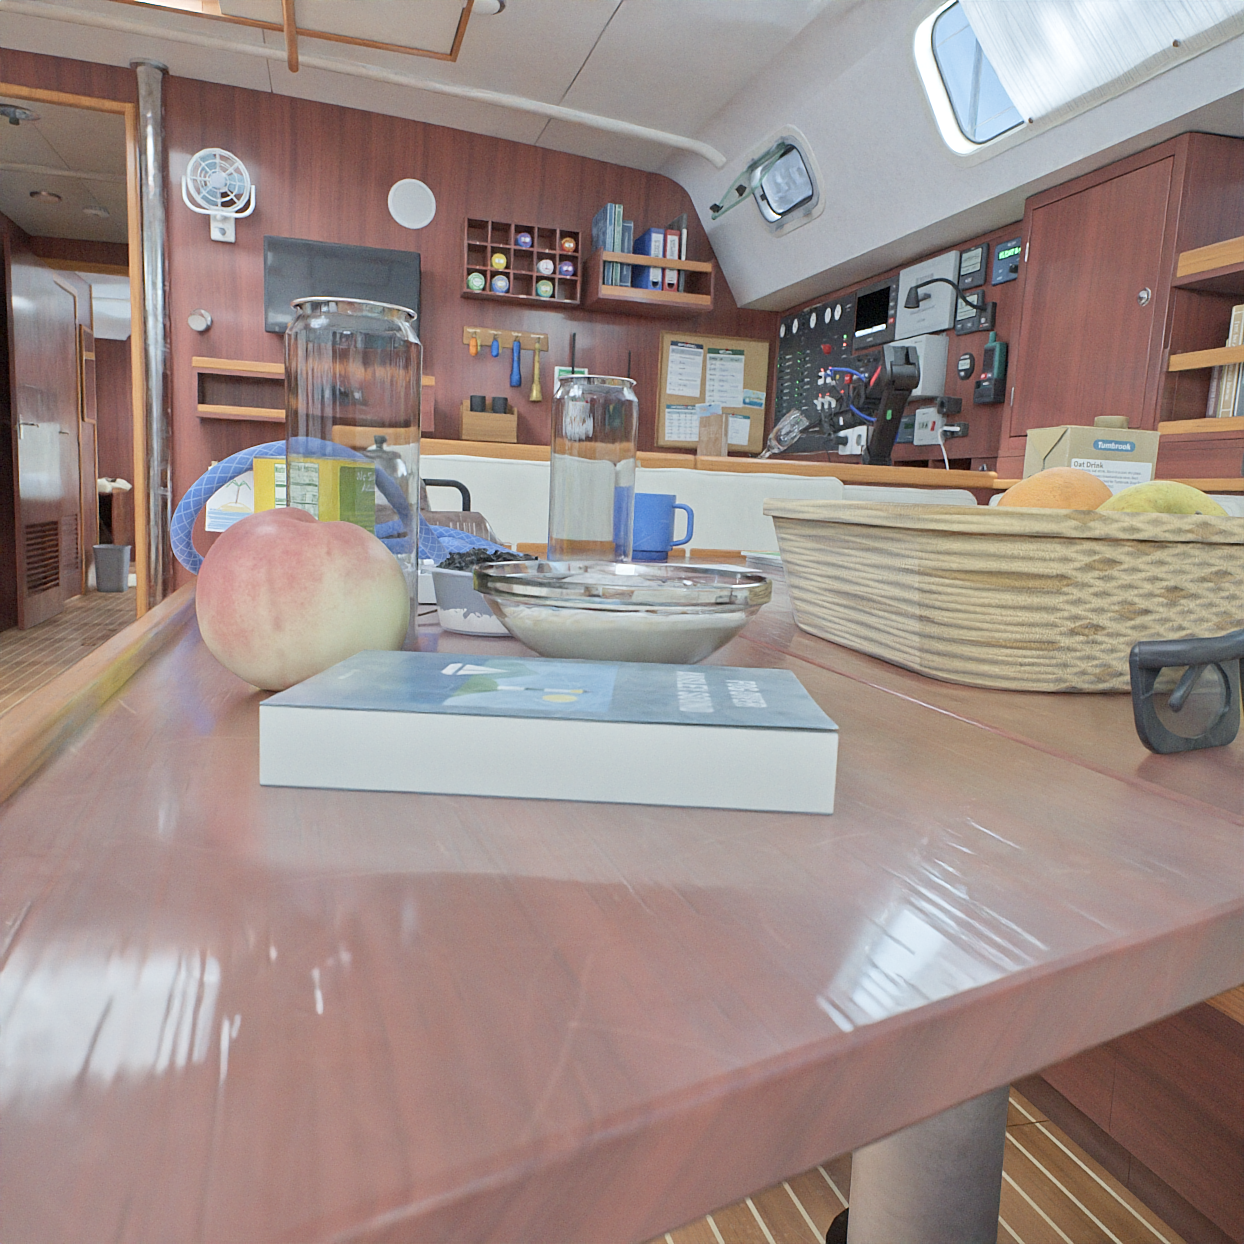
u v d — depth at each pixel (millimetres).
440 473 1874
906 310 2953
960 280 2723
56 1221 123
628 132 3256
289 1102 147
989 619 492
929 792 319
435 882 229
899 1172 653
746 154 3212
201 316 3209
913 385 2537
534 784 293
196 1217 124
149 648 493
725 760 290
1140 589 491
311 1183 131
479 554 620
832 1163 1269
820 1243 1134
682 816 284
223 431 3382
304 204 3358
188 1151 136
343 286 3337
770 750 290
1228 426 1815
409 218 3442
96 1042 161
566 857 248
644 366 3744
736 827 276
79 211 4935
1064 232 2220
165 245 3202
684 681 357
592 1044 165
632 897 225
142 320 3274
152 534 3284
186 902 214
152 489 3266
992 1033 191
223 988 179
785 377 3783
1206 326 1979
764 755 290
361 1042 163
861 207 2824
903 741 386
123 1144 137
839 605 621
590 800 293
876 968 197
